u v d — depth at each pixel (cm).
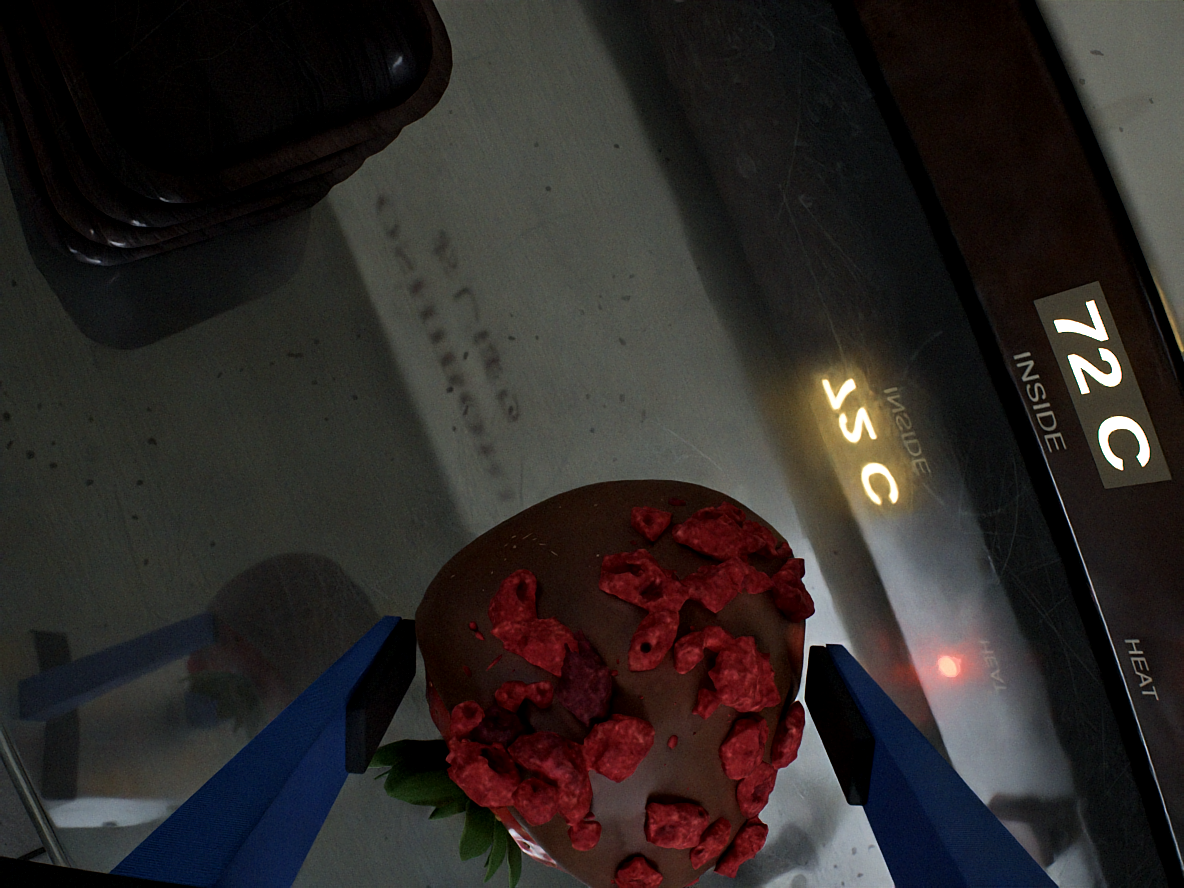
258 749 10.2
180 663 21.8
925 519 29.1
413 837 23.1
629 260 26.8
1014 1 24.3
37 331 21.5
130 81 18.2
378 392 24.1
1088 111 23.0
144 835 21.1
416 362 24.5
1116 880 30.4
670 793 12.7
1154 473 25.7
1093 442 26.9
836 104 29.8
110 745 21.1
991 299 28.1
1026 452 30.8
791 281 28.5
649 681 12.7
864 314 29.2
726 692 12.6
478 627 13.3
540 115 26.4
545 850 13.0
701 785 12.9
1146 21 20.9
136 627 21.6
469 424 24.8
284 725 10.9
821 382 28.4
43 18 17.0
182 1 18.7
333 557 23.3
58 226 20.6
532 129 26.3
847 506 28.2
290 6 19.5
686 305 27.2
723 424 27.2
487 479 24.8
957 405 30.0
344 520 23.5
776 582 13.6
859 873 27.1
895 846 10.5
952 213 28.1
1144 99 21.6
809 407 28.2
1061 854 29.6
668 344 26.9
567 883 24.2
